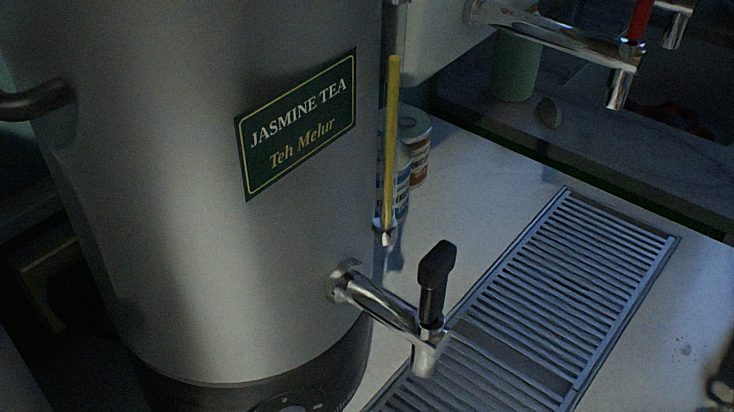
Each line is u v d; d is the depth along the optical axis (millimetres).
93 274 432
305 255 391
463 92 1050
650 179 889
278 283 394
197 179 325
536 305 723
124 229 356
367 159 403
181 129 304
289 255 383
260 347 428
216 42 278
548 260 722
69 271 551
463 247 732
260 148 304
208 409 480
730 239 1996
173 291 384
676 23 549
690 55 1265
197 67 283
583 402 587
